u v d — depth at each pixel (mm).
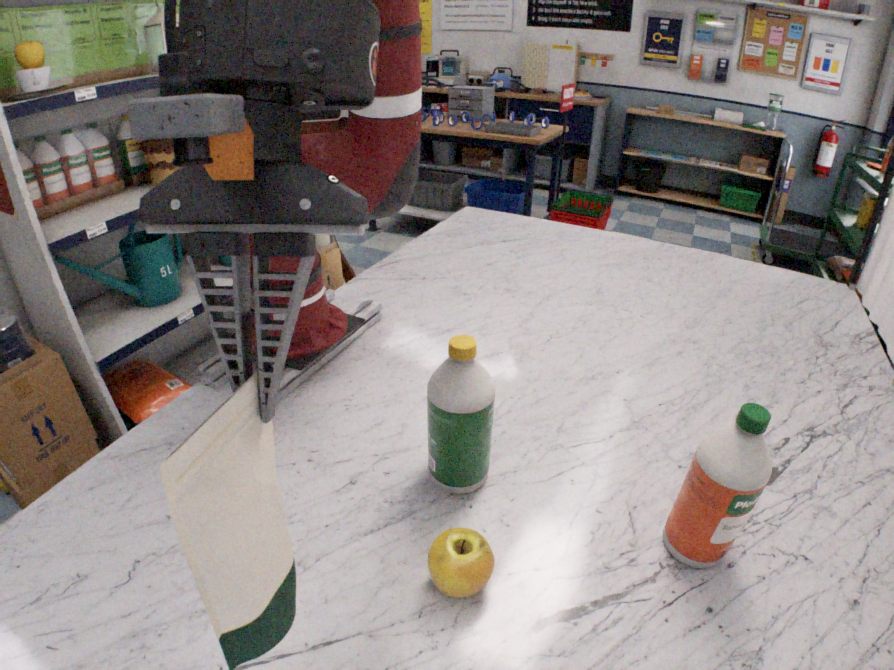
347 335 1024
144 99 171
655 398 887
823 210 4042
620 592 567
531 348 1023
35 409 1169
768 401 876
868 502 659
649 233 3766
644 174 4429
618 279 1312
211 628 515
